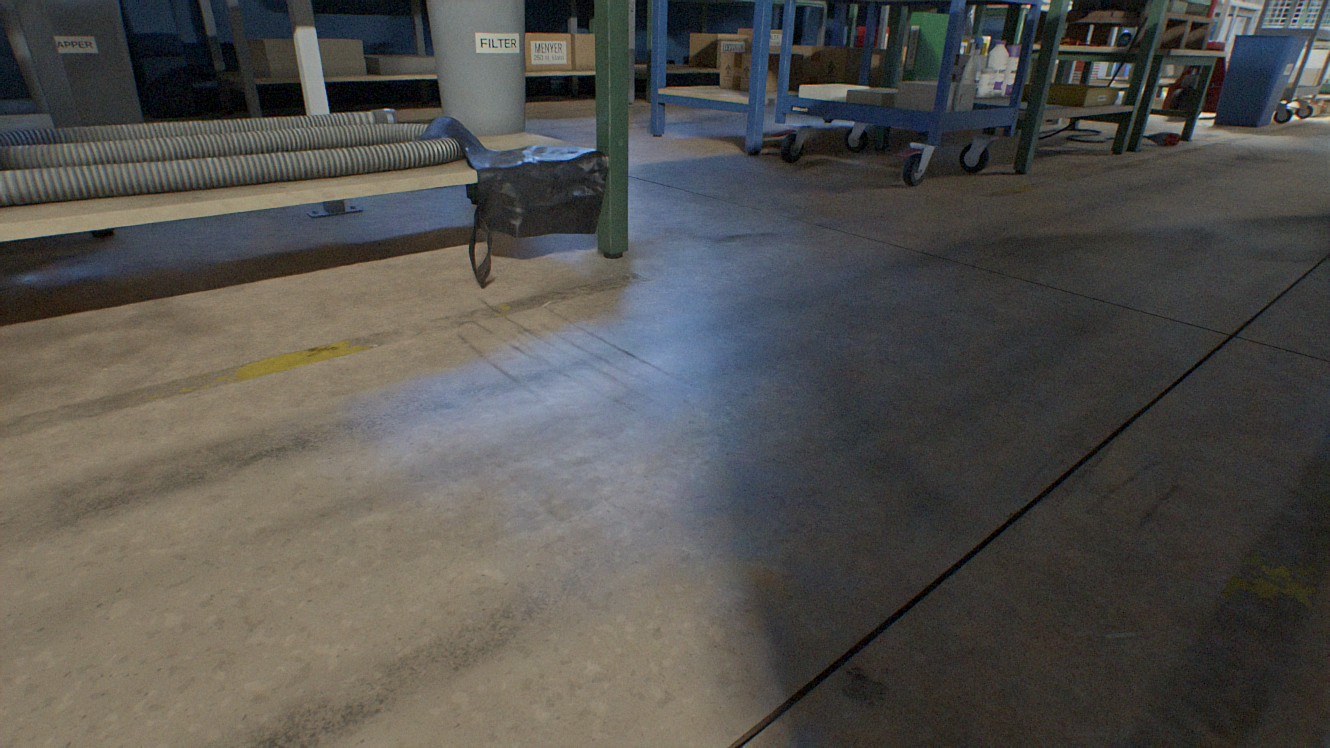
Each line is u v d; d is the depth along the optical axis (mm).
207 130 1352
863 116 2225
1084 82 3799
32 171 867
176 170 946
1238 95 4293
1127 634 540
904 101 2161
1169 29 3119
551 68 4104
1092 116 3174
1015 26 3185
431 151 1157
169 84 3353
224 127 1367
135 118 2962
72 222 837
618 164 1322
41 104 2754
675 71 4541
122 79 2882
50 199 883
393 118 1547
